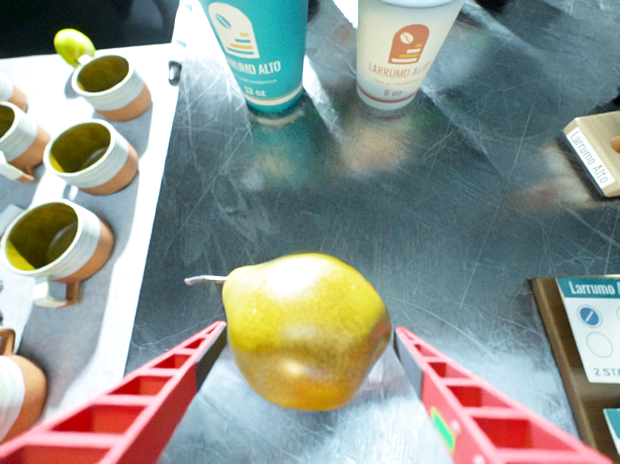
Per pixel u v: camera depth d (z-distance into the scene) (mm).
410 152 229
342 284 121
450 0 161
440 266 191
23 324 369
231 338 129
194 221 215
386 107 246
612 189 193
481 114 240
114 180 416
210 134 249
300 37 203
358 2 188
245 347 116
